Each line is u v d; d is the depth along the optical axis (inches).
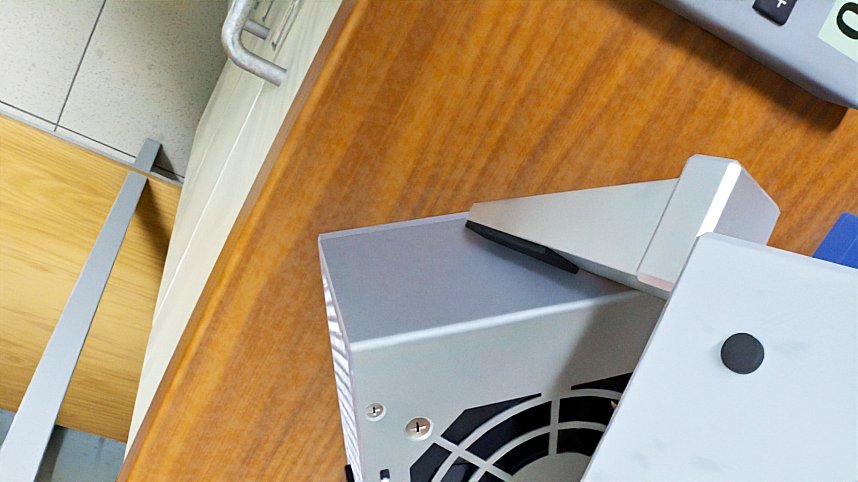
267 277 7.81
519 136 7.87
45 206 33.45
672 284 4.75
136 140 39.96
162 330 14.66
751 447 3.46
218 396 8.32
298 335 8.24
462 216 7.92
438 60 7.26
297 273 7.89
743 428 3.53
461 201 8.03
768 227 5.15
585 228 5.74
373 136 7.43
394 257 7.01
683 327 4.05
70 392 38.08
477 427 6.58
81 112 38.48
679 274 4.28
